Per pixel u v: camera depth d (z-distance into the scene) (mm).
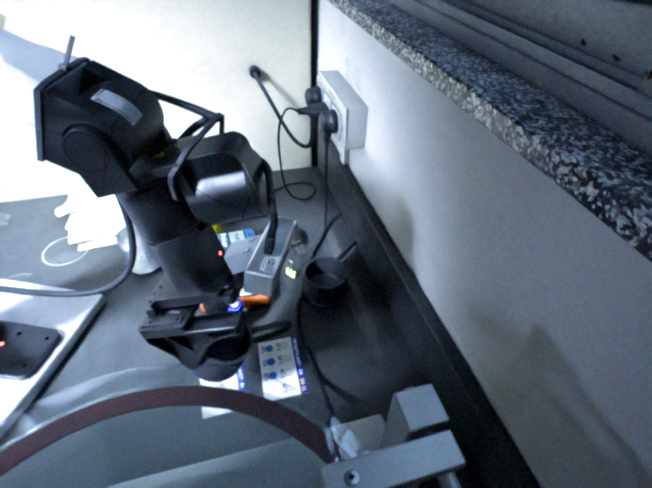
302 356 551
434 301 507
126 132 292
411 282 541
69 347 541
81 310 575
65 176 852
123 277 445
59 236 719
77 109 276
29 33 685
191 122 856
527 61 341
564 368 311
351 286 651
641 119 255
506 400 391
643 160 243
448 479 210
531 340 344
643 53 286
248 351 459
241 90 843
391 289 590
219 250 389
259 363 541
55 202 793
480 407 412
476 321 422
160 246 356
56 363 520
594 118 288
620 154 247
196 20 743
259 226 760
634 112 261
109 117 285
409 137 505
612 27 304
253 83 841
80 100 281
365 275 671
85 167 298
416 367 545
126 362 536
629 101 264
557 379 320
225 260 379
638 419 255
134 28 723
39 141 291
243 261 374
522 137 275
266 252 356
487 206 373
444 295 479
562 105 303
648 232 200
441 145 435
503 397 396
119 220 729
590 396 289
